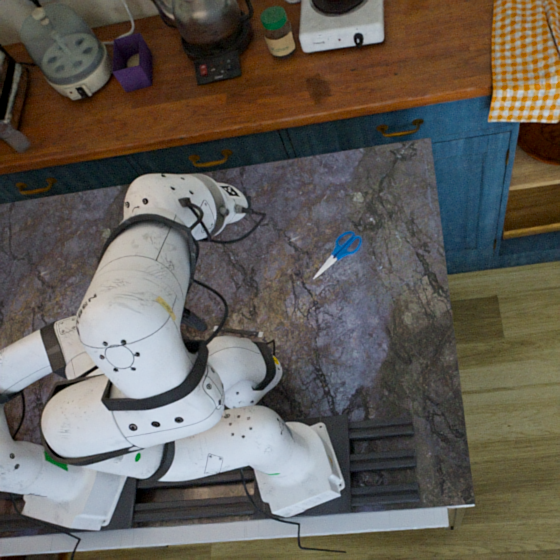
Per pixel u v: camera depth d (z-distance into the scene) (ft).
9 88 4.550
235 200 2.135
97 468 1.688
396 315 3.356
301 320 3.447
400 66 4.201
